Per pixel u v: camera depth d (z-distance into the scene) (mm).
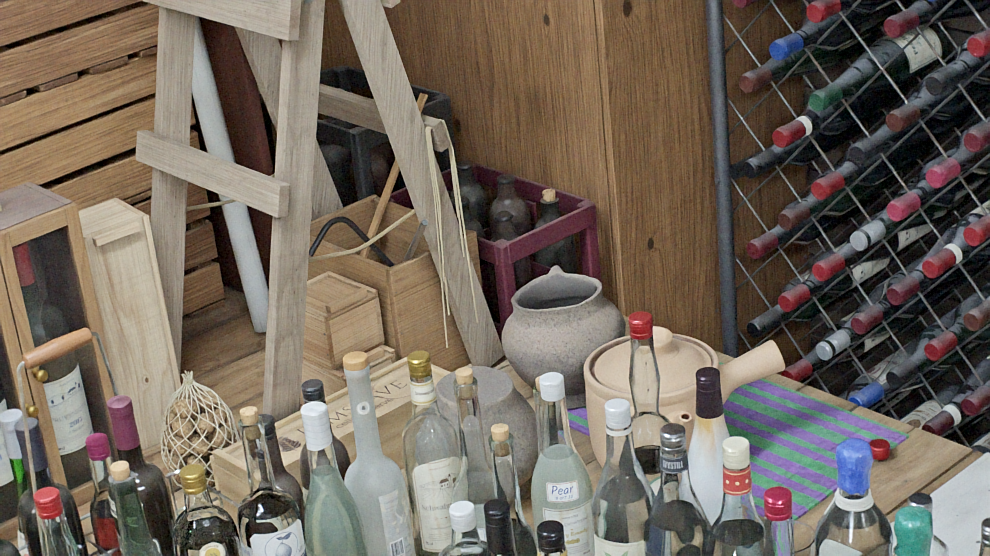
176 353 2734
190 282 3001
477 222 2860
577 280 2650
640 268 2947
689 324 3073
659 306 3006
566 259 2845
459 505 2032
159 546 2140
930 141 2834
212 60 2861
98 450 2177
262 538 2079
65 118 2763
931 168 2545
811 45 2715
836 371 3270
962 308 2720
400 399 2515
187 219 2963
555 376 2126
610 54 2765
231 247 3061
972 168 2575
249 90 2814
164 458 2502
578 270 2999
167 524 2141
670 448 1958
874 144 2650
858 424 2499
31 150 2735
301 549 2115
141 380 2581
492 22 2933
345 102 2672
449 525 2272
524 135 2978
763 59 3023
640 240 2928
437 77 3100
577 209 2836
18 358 2376
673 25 2846
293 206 2418
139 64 2834
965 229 2527
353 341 2634
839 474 1898
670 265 2997
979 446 2864
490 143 3055
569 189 2940
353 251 2539
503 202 2898
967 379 2801
